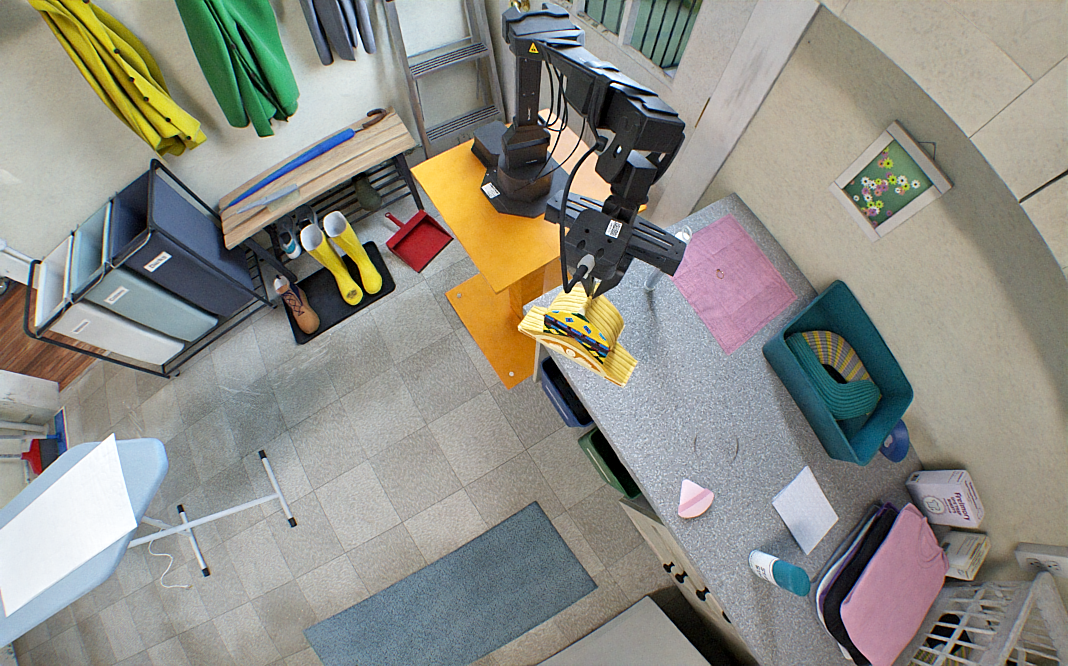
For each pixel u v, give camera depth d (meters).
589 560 1.349
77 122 0.620
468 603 1.256
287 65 0.979
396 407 1.496
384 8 1.063
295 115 1.229
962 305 0.452
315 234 1.421
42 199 0.668
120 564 1.071
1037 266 0.308
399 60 1.213
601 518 1.408
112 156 0.792
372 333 1.591
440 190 0.841
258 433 1.400
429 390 1.530
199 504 1.255
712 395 0.671
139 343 1.107
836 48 0.435
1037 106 0.129
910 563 0.475
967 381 0.485
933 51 0.176
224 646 1.046
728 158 0.799
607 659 0.985
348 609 1.196
